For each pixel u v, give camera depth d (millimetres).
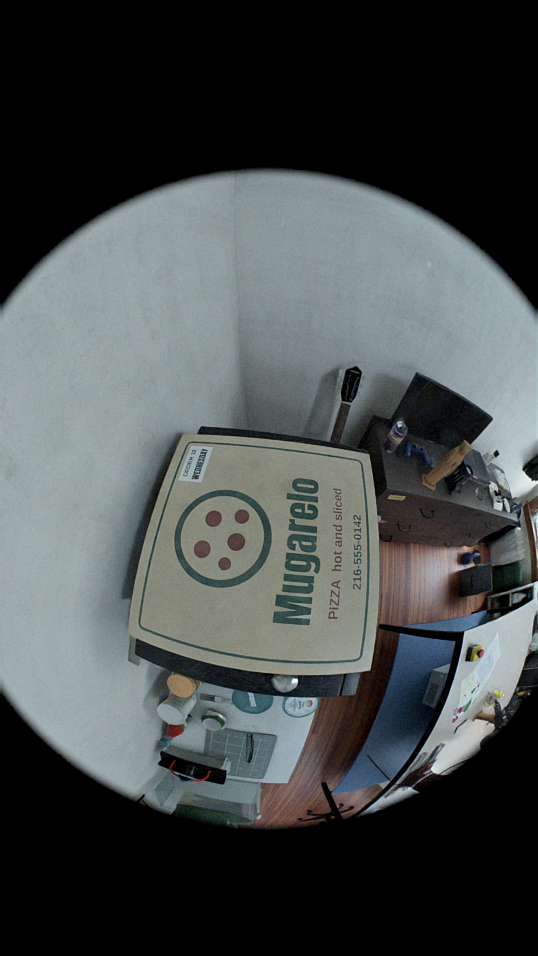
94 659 185
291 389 954
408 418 731
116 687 213
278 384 939
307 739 764
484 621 853
